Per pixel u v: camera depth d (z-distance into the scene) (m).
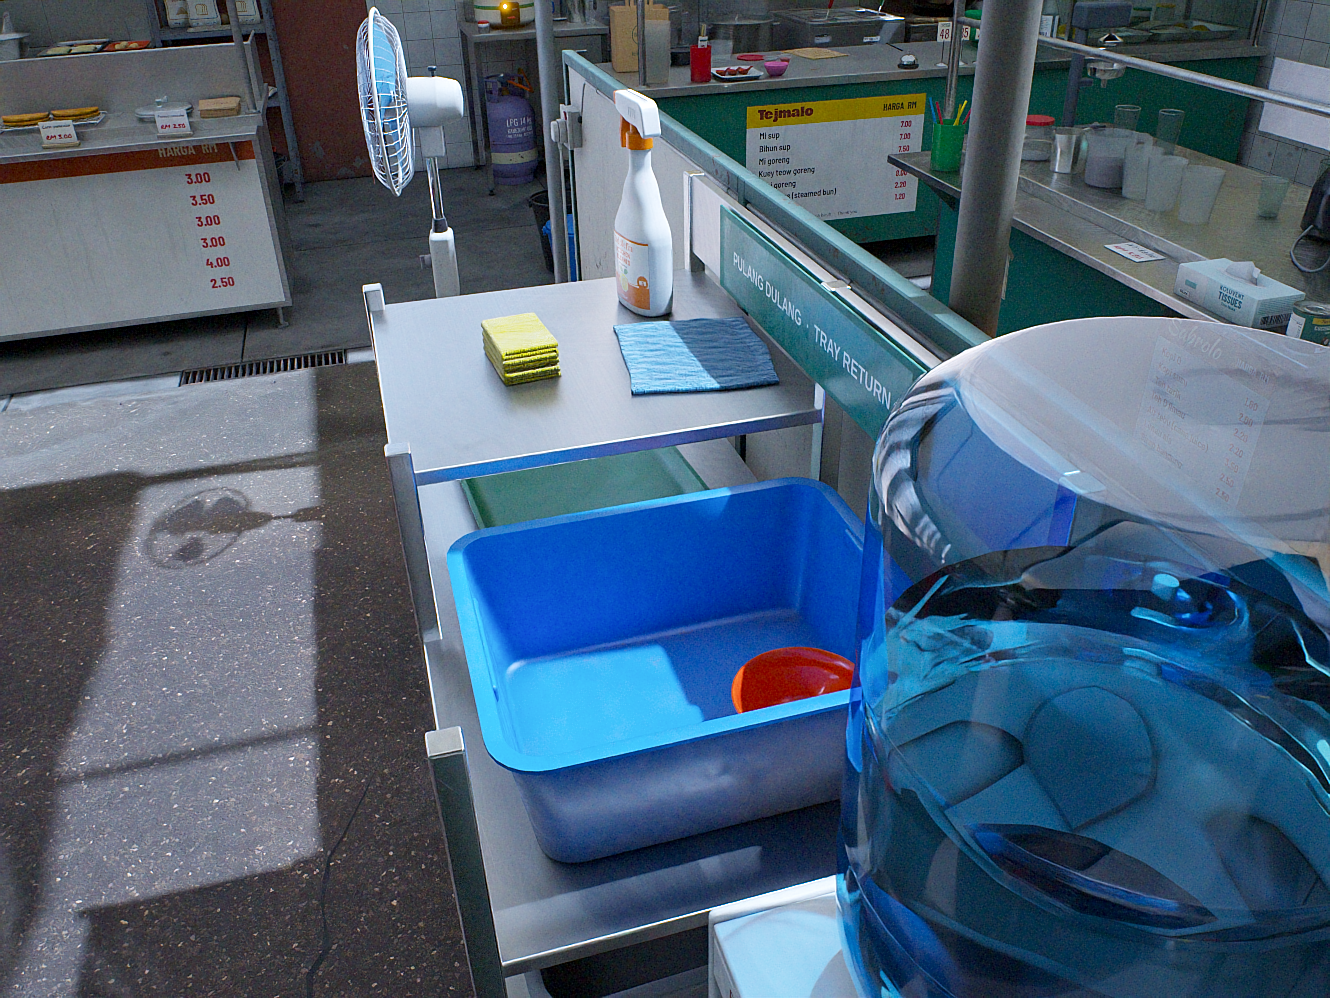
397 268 4.929
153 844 2.045
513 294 1.471
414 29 6.073
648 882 0.865
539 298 1.456
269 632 2.610
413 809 2.113
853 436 1.210
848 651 1.055
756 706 1.003
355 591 2.750
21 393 3.846
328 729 2.313
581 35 6.009
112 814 2.112
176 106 3.855
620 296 1.419
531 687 1.067
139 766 2.225
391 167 6.415
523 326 1.264
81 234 3.909
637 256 1.347
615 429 1.119
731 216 1.305
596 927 0.830
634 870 0.876
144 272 4.040
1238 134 4.971
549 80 2.874
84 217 3.884
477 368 1.260
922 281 4.632
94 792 2.163
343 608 2.689
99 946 1.849
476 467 1.066
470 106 6.262
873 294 1.086
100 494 3.205
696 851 0.892
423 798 2.137
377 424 3.564
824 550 1.097
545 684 1.071
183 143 3.707
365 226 5.515
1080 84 3.135
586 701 1.048
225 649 2.556
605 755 0.783
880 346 0.969
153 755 2.253
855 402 1.042
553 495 1.426
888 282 1.053
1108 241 2.481
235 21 3.701
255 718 2.347
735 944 0.723
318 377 3.901
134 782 2.186
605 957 1.117
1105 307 2.661
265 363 4.044
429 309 1.430
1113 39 3.084
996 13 0.859
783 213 1.283
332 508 3.107
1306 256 2.267
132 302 4.081
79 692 2.430
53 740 2.296
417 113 2.530
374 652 2.536
